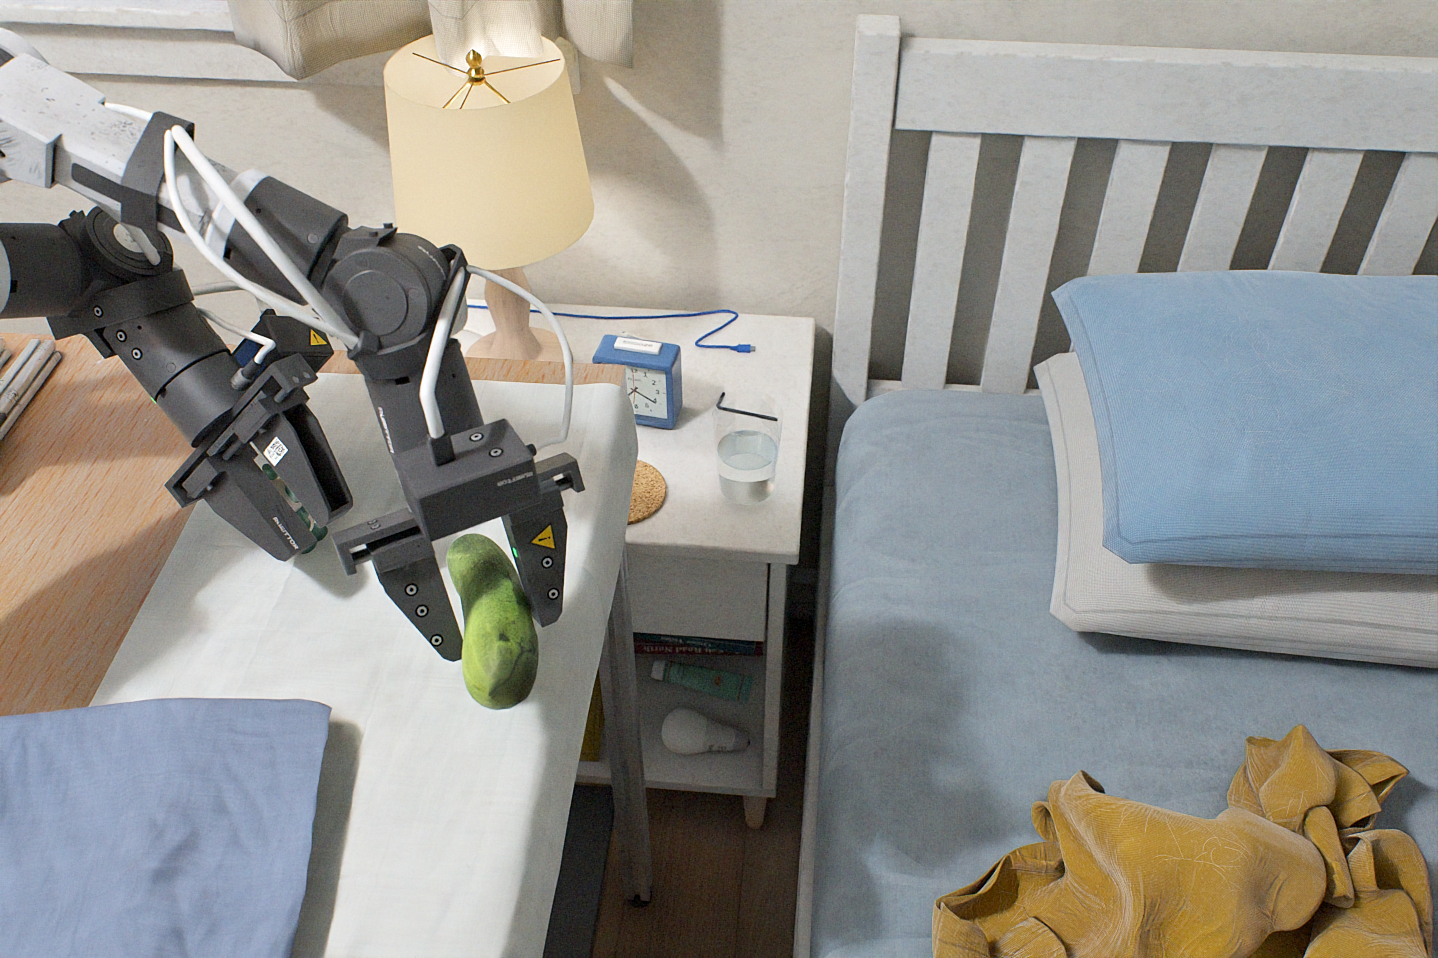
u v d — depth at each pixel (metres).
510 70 1.282
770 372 1.523
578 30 1.313
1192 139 1.345
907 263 1.552
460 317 0.757
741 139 1.459
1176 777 1.167
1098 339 1.290
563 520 0.796
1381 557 1.126
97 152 0.692
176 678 0.856
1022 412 1.525
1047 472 1.453
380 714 0.834
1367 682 1.242
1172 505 1.123
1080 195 1.467
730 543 1.325
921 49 1.309
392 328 0.711
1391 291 1.283
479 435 0.710
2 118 0.679
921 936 1.058
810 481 1.819
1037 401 1.542
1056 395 1.439
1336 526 1.115
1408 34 1.306
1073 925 1.044
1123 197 1.409
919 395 1.551
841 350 1.571
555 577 0.801
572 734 0.867
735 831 1.739
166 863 0.727
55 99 0.700
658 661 1.759
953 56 1.307
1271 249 1.491
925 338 1.566
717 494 1.376
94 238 0.812
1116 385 1.234
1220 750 1.187
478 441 0.706
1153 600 1.207
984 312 1.591
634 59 1.405
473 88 1.378
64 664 0.866
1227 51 1.302
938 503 1.418
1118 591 1.210
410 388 0.726
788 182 1.492
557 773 0.827
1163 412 1.185
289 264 0.670
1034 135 1.361
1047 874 1.072
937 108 1.348
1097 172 1.445
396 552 0.752
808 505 1.852
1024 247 1.465
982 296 1.575
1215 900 0.972
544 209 1.290
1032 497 1.425
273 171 1.549
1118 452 1.189
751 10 1.354
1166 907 0.992
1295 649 1.231
